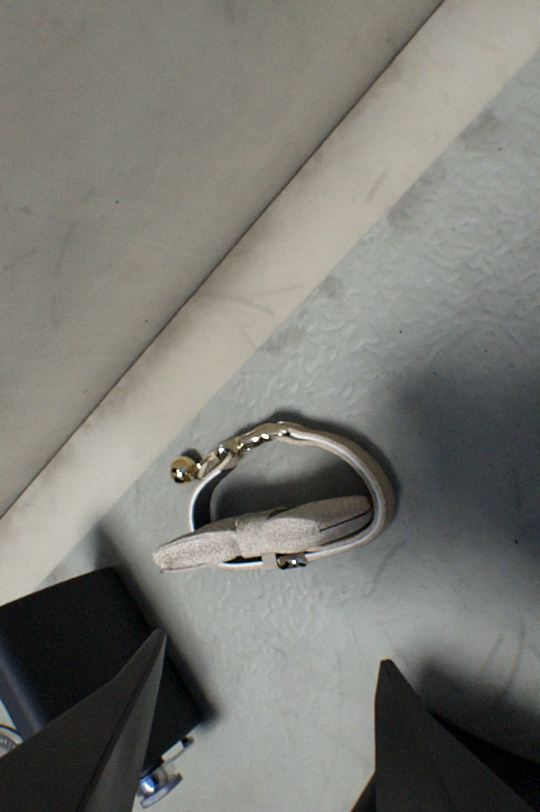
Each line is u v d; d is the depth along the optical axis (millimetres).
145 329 369
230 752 369
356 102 330
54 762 119
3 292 272
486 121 302
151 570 387
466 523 312
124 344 367
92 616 354
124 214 283
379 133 324
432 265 315
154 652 163
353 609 337
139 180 273
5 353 305
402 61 318
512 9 297
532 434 299
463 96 307
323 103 313
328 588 342
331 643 342
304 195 341
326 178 336
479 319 307
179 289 359
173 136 266
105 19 206
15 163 227
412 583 324
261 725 361
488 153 302
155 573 386
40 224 256
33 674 310
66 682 319
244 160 308
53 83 212
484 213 304
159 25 221
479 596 311
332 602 341
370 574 332
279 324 349
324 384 339
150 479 385
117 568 397
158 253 321
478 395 308
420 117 316
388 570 329
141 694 147
